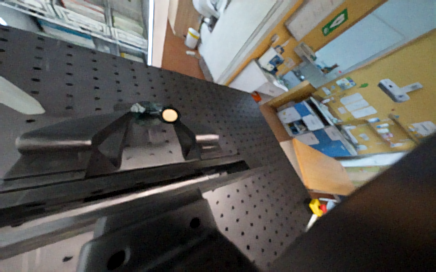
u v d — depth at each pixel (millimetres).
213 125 507
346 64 2434
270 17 1040
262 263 343
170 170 58
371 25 2128
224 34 1543
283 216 479
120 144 84
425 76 1799
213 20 1847
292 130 2938
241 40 1332
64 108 265
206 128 91
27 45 283
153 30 500
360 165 1872
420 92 1846
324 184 1002
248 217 389
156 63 654
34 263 168
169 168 59
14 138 209
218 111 573
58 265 176
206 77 2003
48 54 298
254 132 669
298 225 502
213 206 344
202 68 2072
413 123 1927
